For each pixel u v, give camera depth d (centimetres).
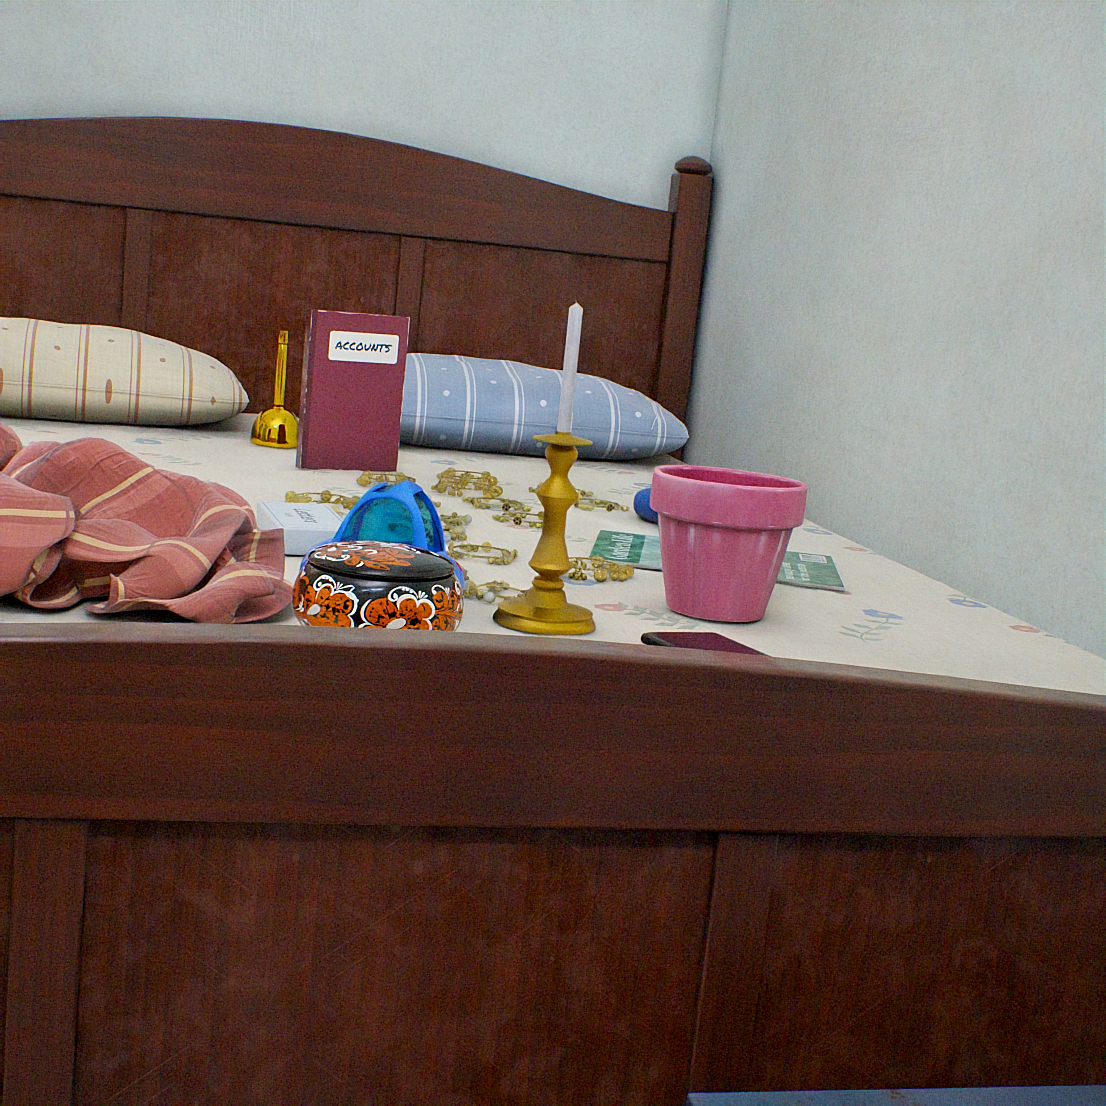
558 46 296.1
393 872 111.2
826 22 254.3
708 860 116.2
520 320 298.9
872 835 118.6
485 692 108.8
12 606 129.9
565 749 110.7
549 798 111.2
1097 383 174.9
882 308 228.5
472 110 294.9
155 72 282.2
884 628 155.3
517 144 297.8
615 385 272.3
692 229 300.2
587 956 115.5
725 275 293.5
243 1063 111.5
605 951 115.8
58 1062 107.9
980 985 123.0
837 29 249.9
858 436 233.9
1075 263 180.5
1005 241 196.0
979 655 147.7
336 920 111.0
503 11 292.8
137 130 277.3
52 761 103.5
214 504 134.6
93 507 134.8
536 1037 115.9
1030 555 186.3
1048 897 122.8
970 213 204.9
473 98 294.6
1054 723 118.5
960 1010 123.0
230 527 133.2
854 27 243.6
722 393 291.5
